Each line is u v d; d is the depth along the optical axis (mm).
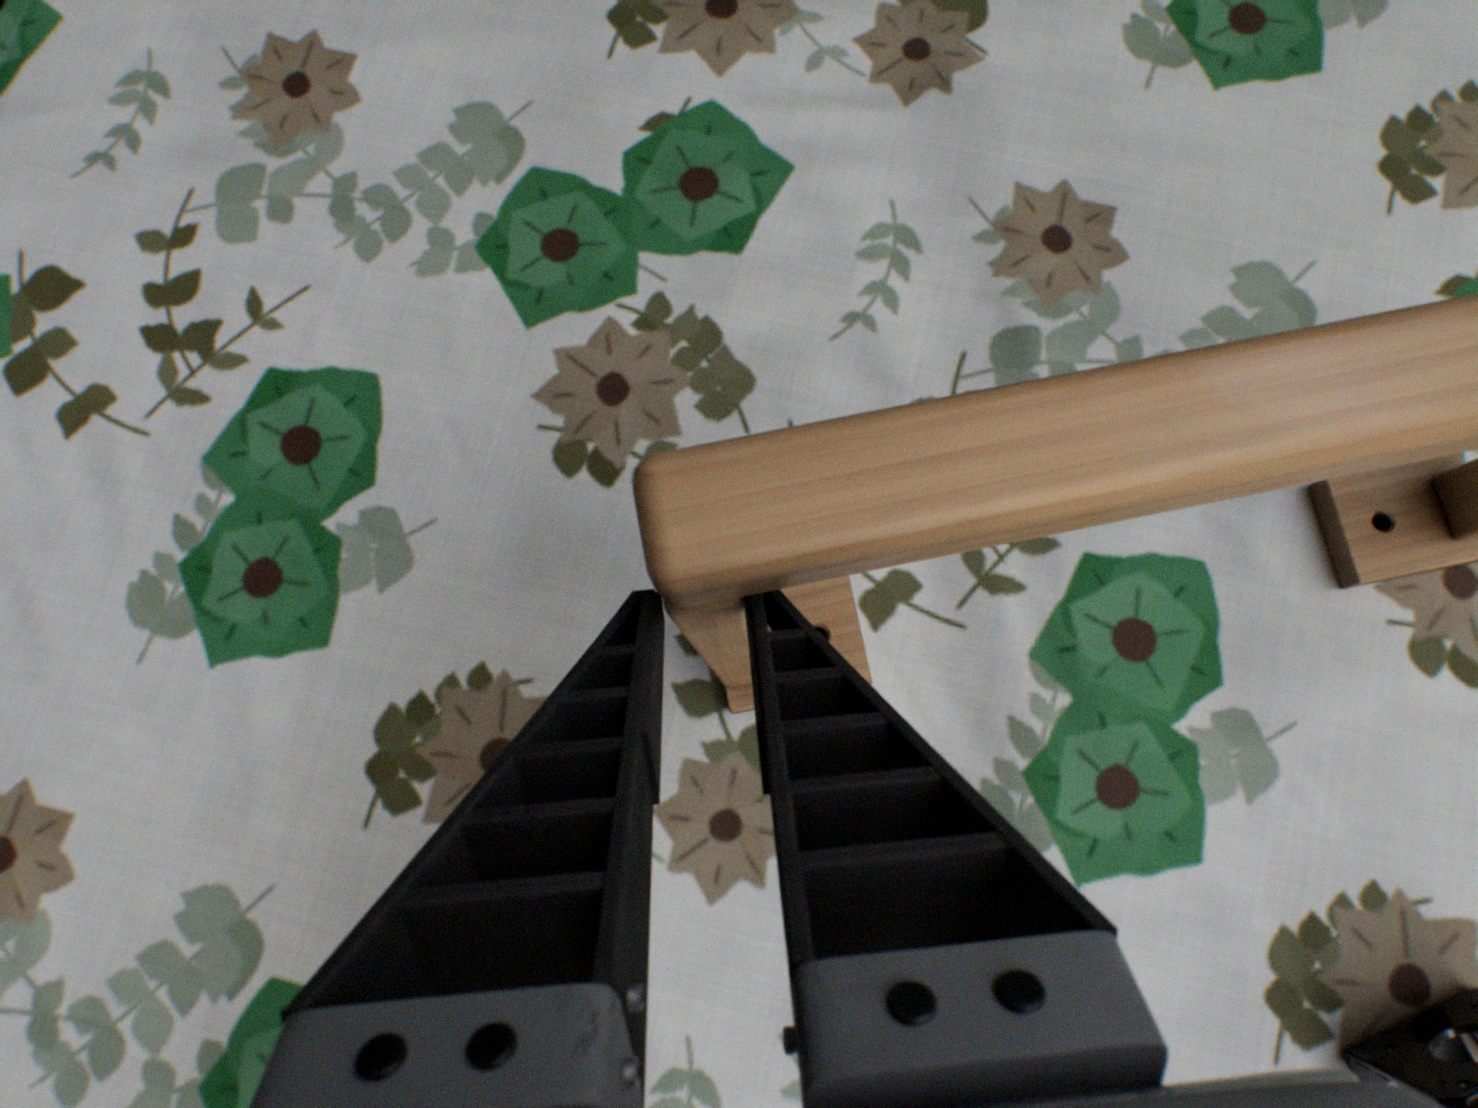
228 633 335
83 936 316
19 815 324
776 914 313
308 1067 82
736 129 370
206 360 355
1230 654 326
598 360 352
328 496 344
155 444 349
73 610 338
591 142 370
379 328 356
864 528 142
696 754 323
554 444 346
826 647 144
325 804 323
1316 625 328
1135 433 144
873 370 349
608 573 336
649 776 131
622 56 377
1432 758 318
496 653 331
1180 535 335
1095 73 372
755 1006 307
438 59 379
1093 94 370
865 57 375
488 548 339
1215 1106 71
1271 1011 304
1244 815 316
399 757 325
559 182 367
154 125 376
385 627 334
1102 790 318
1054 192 362
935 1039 81
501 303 357
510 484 343
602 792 127
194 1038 309
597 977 88
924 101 371
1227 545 334
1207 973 306
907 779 113
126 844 321
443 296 358
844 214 362
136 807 324
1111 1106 72
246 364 355
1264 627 328
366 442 348
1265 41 373
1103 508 145
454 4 384
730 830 318
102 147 374
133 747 328
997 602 331
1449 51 370
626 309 356
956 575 334
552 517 341
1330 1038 302
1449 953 306
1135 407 145
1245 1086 81
